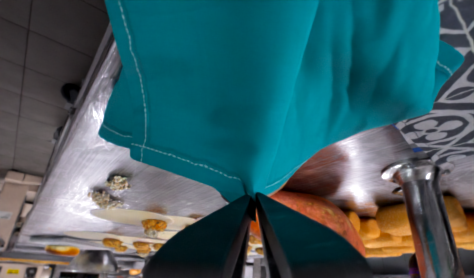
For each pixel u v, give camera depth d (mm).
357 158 266
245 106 126
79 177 344
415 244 254
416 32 112
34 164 2620
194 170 148
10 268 2577
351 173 301
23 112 1794
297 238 83
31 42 1256
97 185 370
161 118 154
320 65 139
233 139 139
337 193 366
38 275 2717
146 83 147
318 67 141
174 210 484
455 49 135
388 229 397
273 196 326
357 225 441
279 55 105
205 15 111
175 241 82
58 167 315
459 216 339
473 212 419
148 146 159
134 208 481
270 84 113
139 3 119
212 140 147
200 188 366
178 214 512
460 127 202
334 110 173
